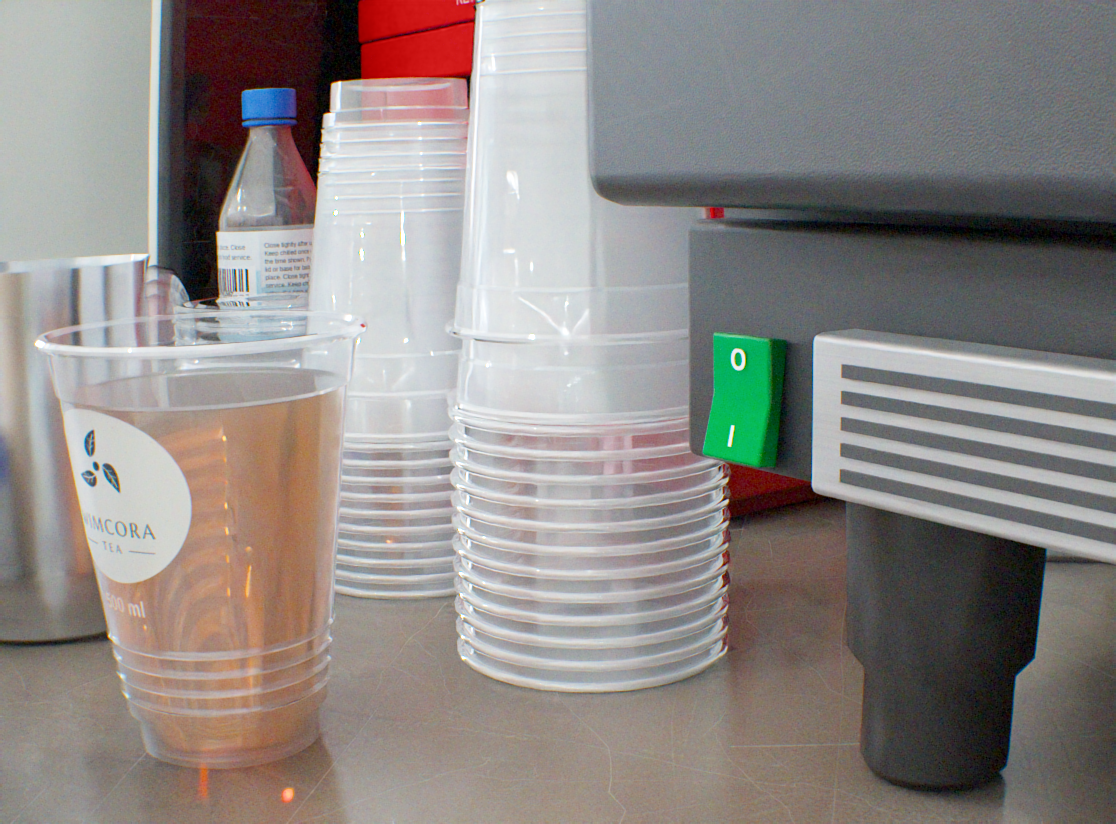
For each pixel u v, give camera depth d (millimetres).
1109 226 258
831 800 352
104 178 886
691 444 351
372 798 361
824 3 250
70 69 853
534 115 421
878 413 276
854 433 282
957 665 337
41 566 475
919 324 285
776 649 471
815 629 490
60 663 463
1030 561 337
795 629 491
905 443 271
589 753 389
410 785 369
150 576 361
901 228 288
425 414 531
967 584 333
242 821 346
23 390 470
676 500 432
